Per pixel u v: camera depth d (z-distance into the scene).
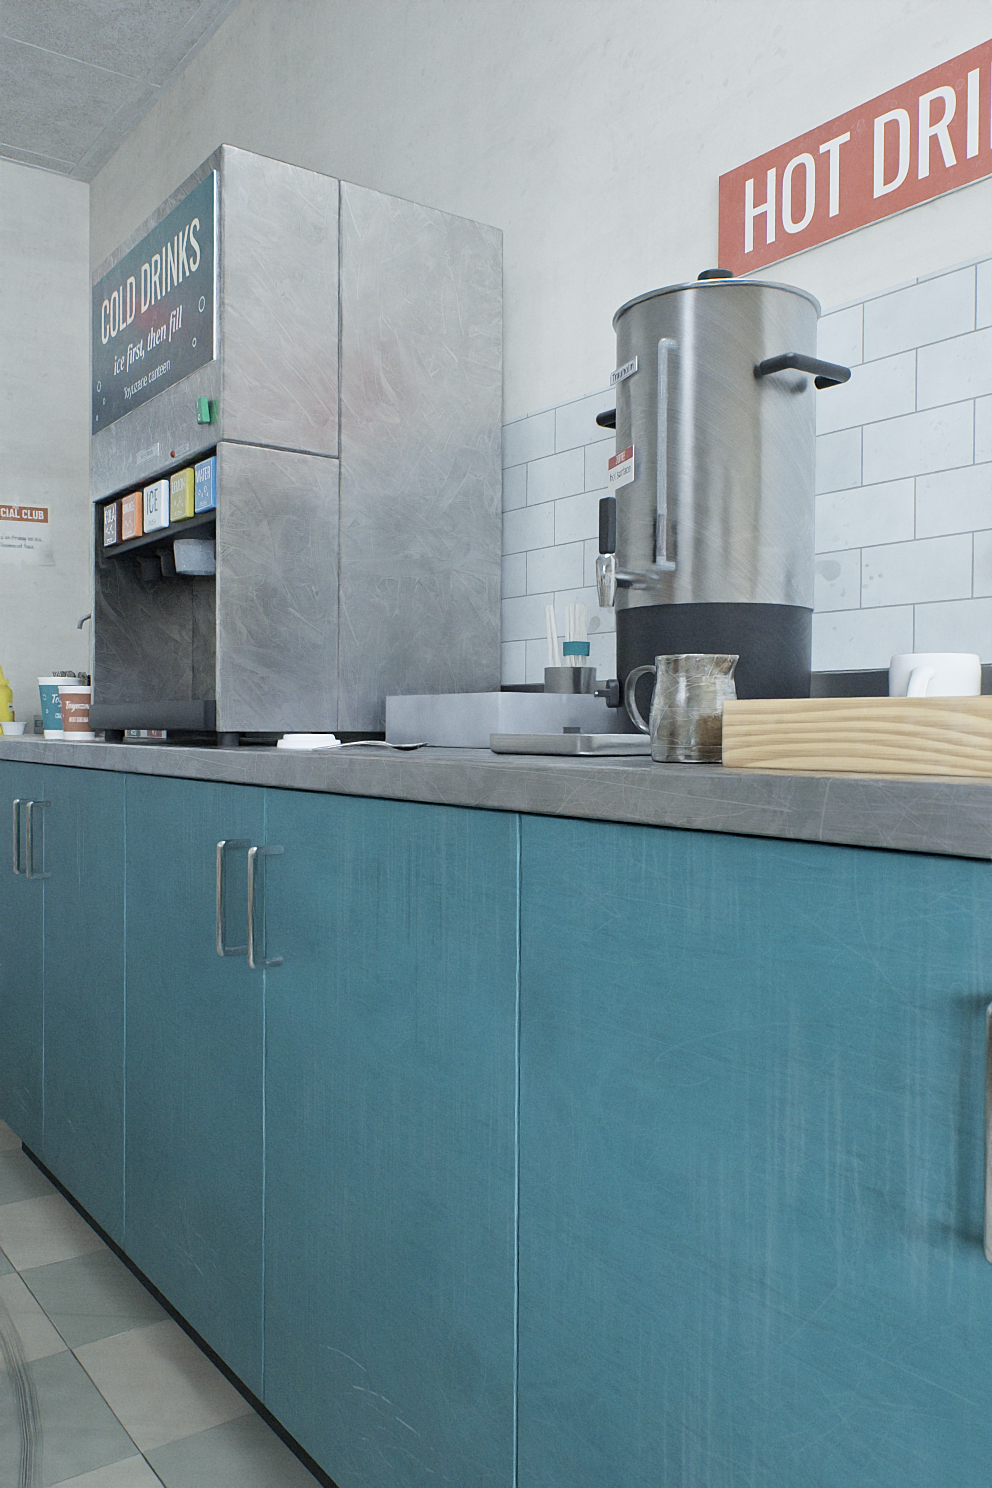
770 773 0.762
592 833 0.922
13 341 3.819
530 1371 0.989
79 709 2.328
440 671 1.906
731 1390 0.806
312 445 1.767
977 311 1.324
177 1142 1.638
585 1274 0.931
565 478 1.914
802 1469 0.757
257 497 1.717
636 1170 0.882
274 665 1.736
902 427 1.403
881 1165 0.708
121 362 2.019
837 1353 0.735
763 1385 0.783
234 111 2.989
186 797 1.607
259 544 1.719
